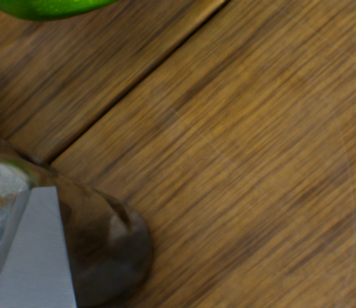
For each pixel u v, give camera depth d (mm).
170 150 321
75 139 346
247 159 305
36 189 119
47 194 117
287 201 294
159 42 337
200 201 310
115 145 333
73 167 340
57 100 352
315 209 289
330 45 303
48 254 98
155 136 326
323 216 287
